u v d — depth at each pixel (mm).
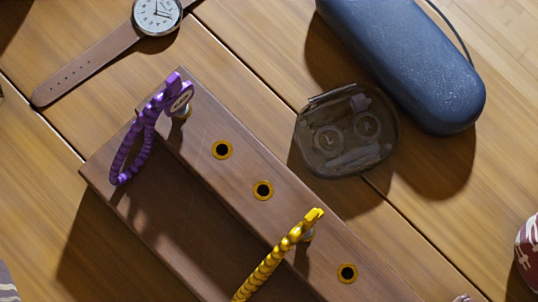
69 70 646
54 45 654
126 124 595
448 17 1625
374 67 622
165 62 651
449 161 637
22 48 653
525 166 636
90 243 620
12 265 615
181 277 572
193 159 561
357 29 622
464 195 631
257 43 656
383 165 635
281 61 653
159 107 520
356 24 622
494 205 629
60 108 642
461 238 624
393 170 634
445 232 624
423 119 615
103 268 616
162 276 615
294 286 571
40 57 651
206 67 651
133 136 520
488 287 616
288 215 553
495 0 1635
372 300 542
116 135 593
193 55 653
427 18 623
